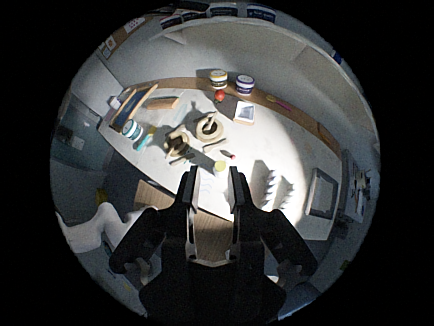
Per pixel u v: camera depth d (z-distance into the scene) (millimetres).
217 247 479
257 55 273
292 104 452
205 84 529
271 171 350
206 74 525
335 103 193
